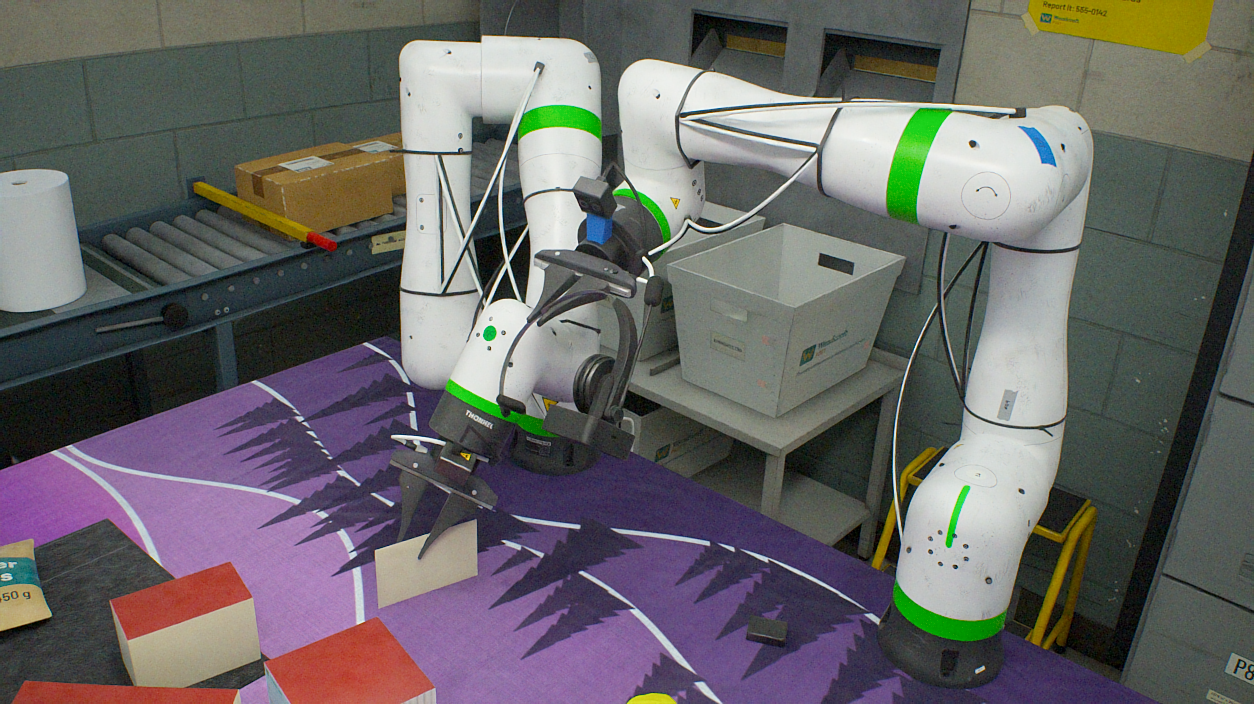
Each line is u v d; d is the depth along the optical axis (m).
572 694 1.214
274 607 1.332
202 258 2.379
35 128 2.357
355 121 3.001
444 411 1.288
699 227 1.275
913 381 2.578
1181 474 2.200
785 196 2.665
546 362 1.311
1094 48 2.073
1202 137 1.984
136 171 2.573
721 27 2.835
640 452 2.569
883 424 2.603
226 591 1.212
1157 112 2.027
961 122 1.070
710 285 2.256
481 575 1.408
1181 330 2.117
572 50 1.495
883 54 2.539
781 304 2.138
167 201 2.658
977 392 1.325
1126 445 2.264
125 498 1.539
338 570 1.406
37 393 2.557
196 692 1.064
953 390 2.511
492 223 2.758
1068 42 2.104
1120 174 2.110
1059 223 1.207
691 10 2.700
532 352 1.284
